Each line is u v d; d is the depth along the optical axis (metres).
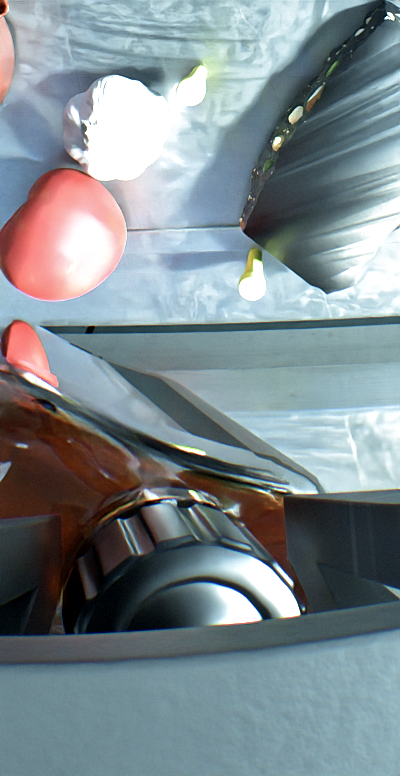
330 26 0.383
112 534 0.101
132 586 0.089
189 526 0.098
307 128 0.365
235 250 0.405
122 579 0.089
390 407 0.361
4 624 0.091
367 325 0.456
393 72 0.362
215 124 0.396
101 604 0.087
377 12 0.368
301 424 0.364
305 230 0.373
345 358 0.420
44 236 0.349
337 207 0.371
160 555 0.091
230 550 0.094
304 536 0.110
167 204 0.406
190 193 0.404
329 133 0.366
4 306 0.425
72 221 0.354
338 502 0.096
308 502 0.109
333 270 0.375
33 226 0.351
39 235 0.349
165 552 0.092
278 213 0.371
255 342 0.442
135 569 0.090
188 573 0.091
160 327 0.472
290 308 0.413
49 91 0.399
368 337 0.437
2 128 0.404
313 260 0.375
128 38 0.391
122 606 0.087
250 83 0.391
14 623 0.091
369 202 0.370
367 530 0.086
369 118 0.365
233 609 0.091
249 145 0.397
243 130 0.395
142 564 0.090
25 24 0.393
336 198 0.370
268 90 0.391
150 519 0.101
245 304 0.414
